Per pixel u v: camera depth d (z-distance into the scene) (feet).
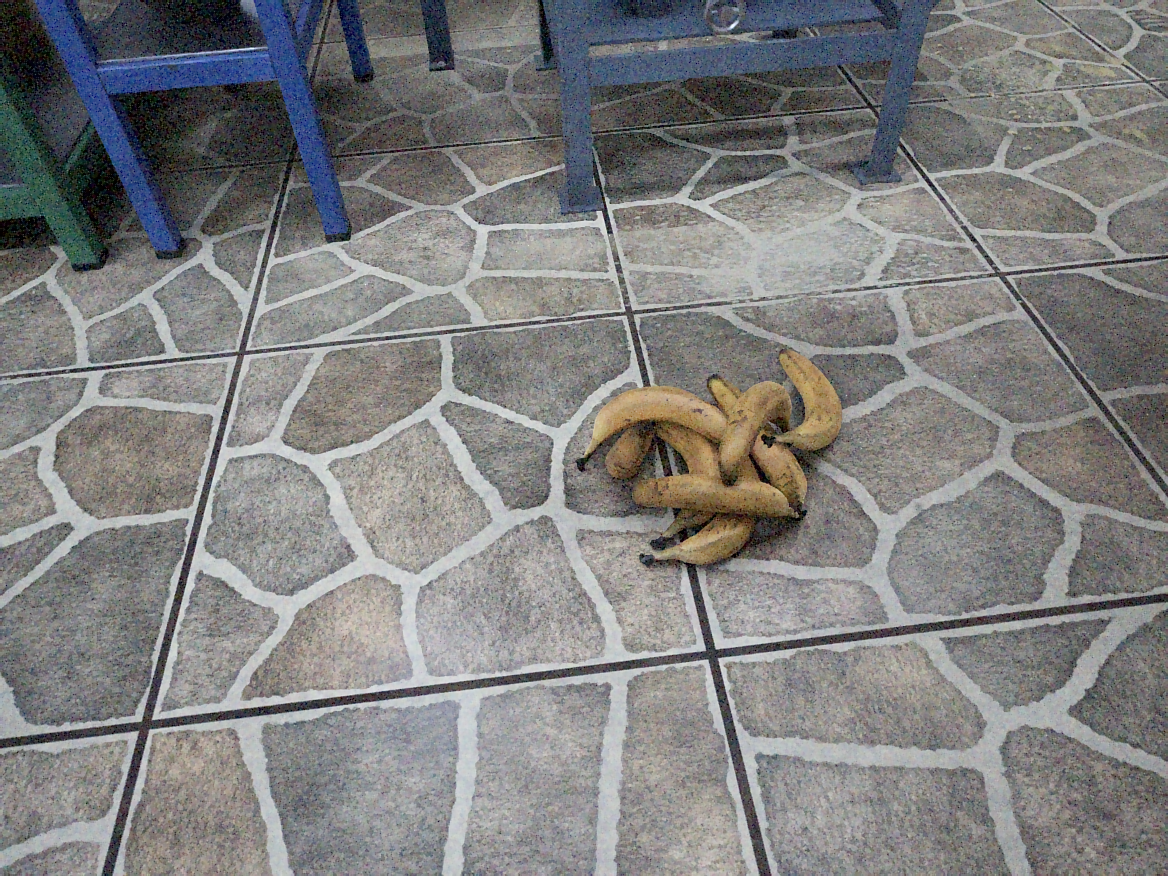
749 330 3.162
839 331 3.138
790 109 4.369
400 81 4.792
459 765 2.069
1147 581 2.349
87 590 2.470
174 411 2.982
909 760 2.034
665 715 2.136
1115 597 2.318
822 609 2.329
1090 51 4.703
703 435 2.658
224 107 4.651
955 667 2.195
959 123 4.195
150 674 2.274
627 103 4.490
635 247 3.566
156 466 2.802
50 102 3.859
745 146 4.122
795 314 3.216
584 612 2.352
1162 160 3.878
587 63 3.334
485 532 2.559
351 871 1.911
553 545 2.515
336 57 5.060
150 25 3.307
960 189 3.777
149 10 3.421
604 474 2.700
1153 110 4.207
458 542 2.537
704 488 2.358
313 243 3.685
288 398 3.005
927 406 2.851
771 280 3.358
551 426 2.857
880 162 3.801
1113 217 3.578
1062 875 1.848
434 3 4.680
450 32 5.256
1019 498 2.567
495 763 2.069
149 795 2.048
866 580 2.388
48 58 4.215
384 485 2.705
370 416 2.925
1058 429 2.755
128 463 2.817
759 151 4.082
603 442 2.695
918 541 2.472
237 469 2.778
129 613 2.410
